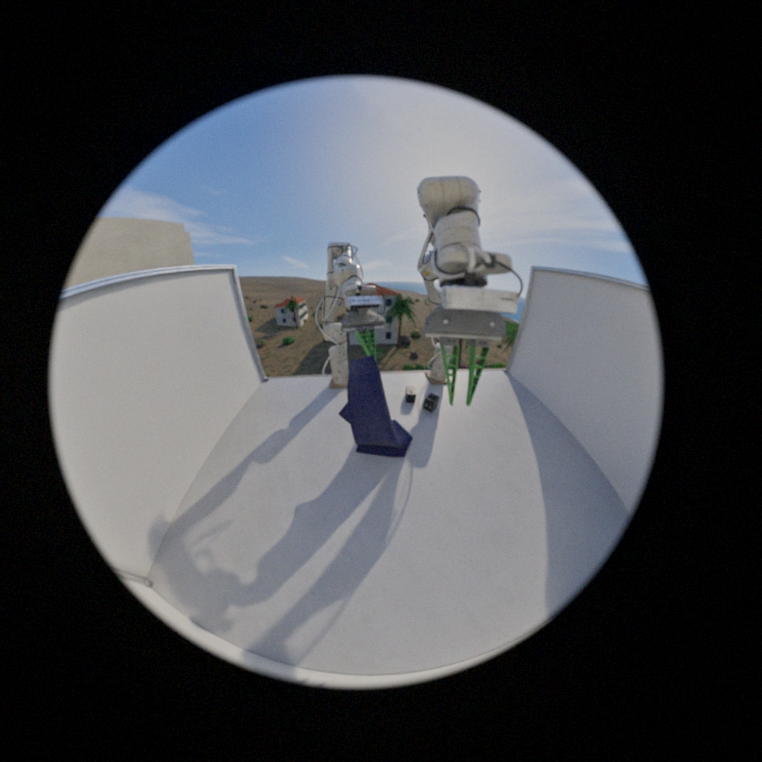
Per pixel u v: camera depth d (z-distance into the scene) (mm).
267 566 264
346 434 663
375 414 495
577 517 194
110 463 160
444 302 168
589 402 371
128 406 247
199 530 301
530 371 763
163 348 376
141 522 186
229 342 736
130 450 232
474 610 137
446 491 427
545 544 193
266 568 259
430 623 140
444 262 150
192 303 481
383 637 128
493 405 718
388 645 110
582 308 362
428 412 732
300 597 209
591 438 339
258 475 504
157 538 211
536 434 519
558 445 437
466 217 148
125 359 240
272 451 597
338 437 652
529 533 242
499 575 187
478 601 152
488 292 140
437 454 546
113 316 184
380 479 493
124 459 206
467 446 553
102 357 167
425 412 734
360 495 452
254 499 428
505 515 314
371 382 452
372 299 419
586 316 350
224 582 198
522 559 194
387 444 557
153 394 339
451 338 217
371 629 147
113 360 201
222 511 374
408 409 761
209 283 550
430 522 358
